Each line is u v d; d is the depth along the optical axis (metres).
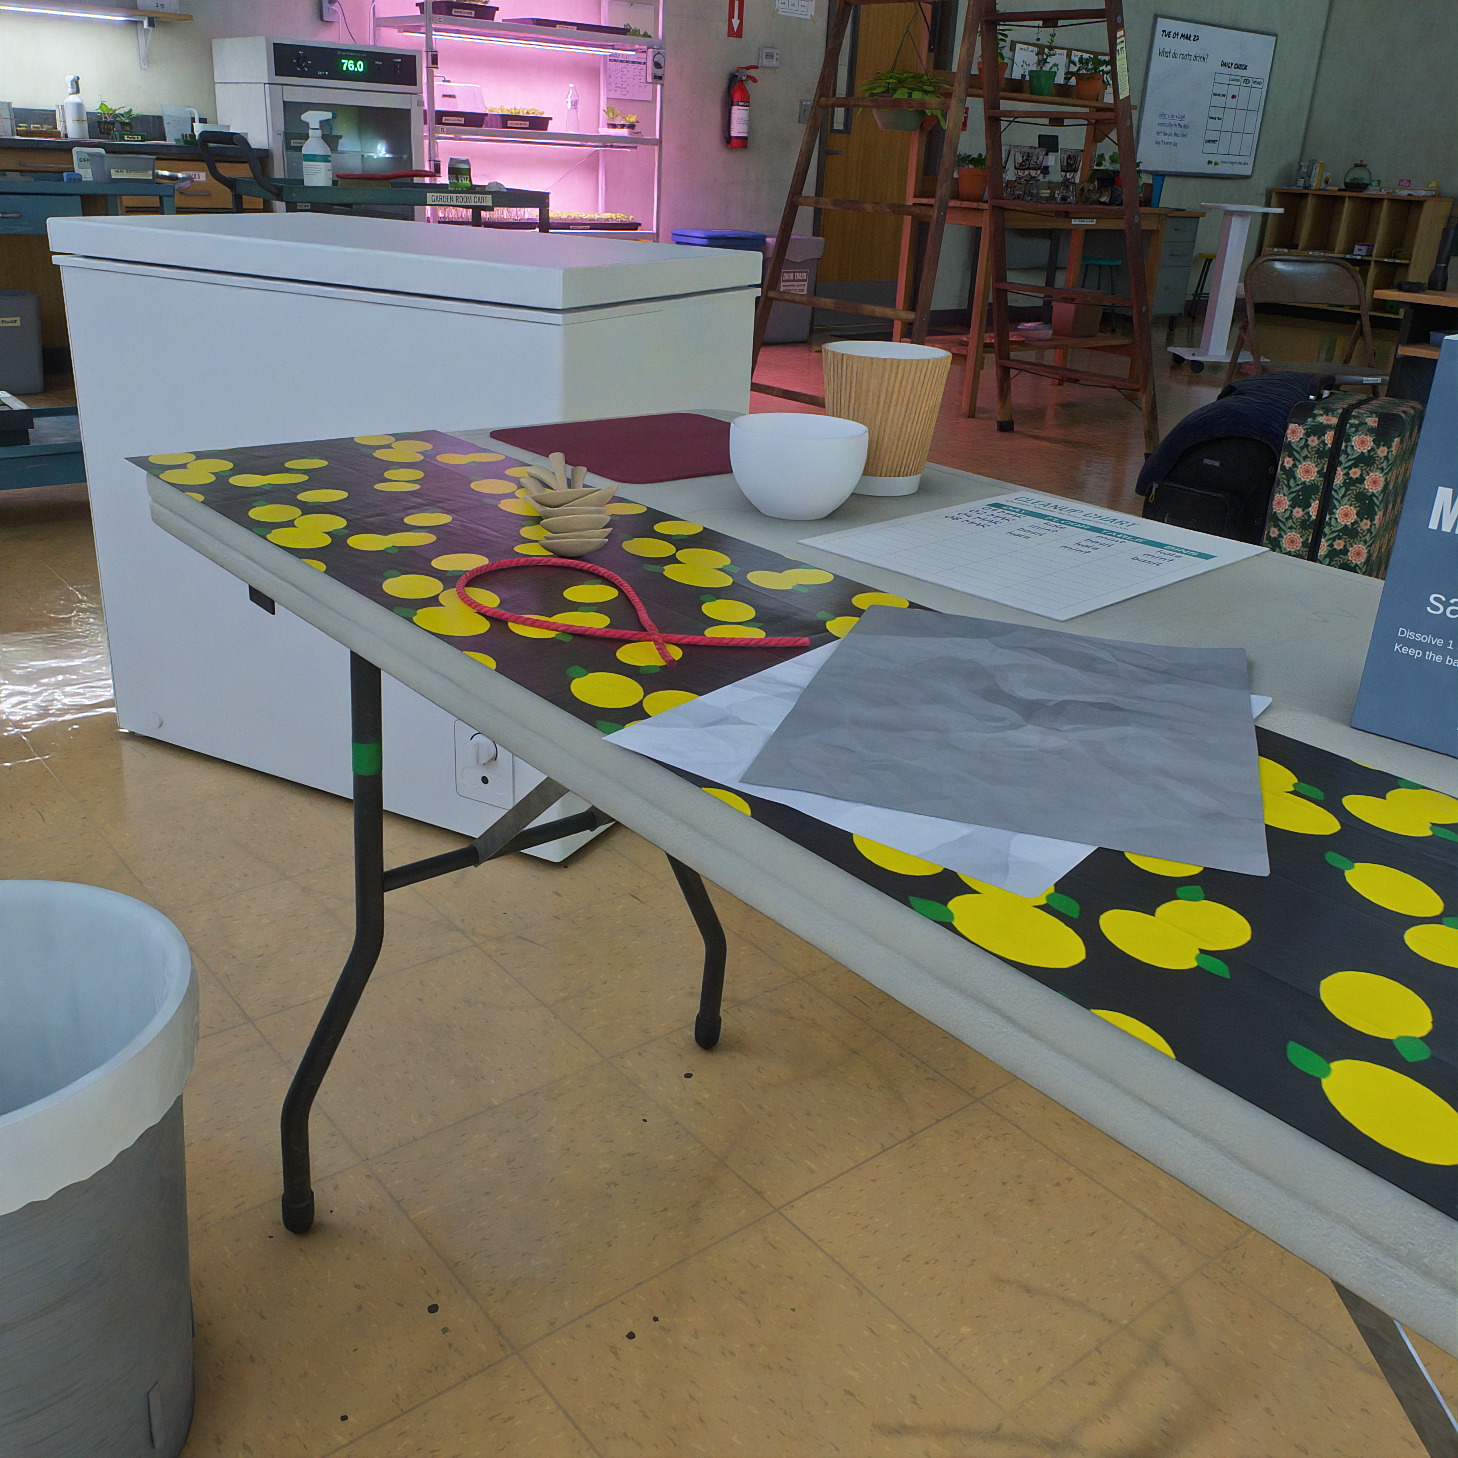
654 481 1.121
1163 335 9.100
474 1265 1.319
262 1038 1.630
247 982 1.734
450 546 0.914
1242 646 0.808
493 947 1.838
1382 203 10.404
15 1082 1.156
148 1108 0.940
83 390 2.182
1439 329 3.394
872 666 0.732
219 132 3.721
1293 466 3.009
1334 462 2.954
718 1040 1.671
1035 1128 1.548
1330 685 0.753
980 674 0.731
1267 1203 0.415
